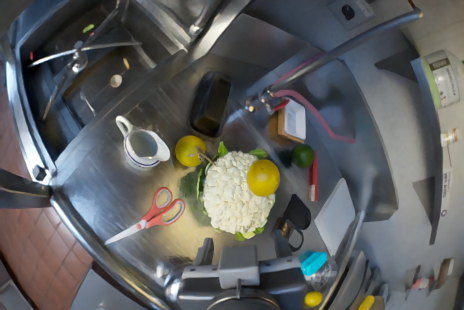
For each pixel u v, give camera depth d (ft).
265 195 1.279
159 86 1.635
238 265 0.499
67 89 1.626
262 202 1.455
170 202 1.510
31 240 2.402
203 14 1.522
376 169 2.121
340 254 2.448
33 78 1.318
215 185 1.402
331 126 2.271
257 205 1.451
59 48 1.603
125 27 2.039
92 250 1.076
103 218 1.273
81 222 1.175
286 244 0.746
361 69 1.637
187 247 1.538
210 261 0.786
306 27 1.748
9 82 0.730
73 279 2.869
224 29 1.573
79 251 3.160
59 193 1.063
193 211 1.613
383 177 2.092
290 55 1.975
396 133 1.727
